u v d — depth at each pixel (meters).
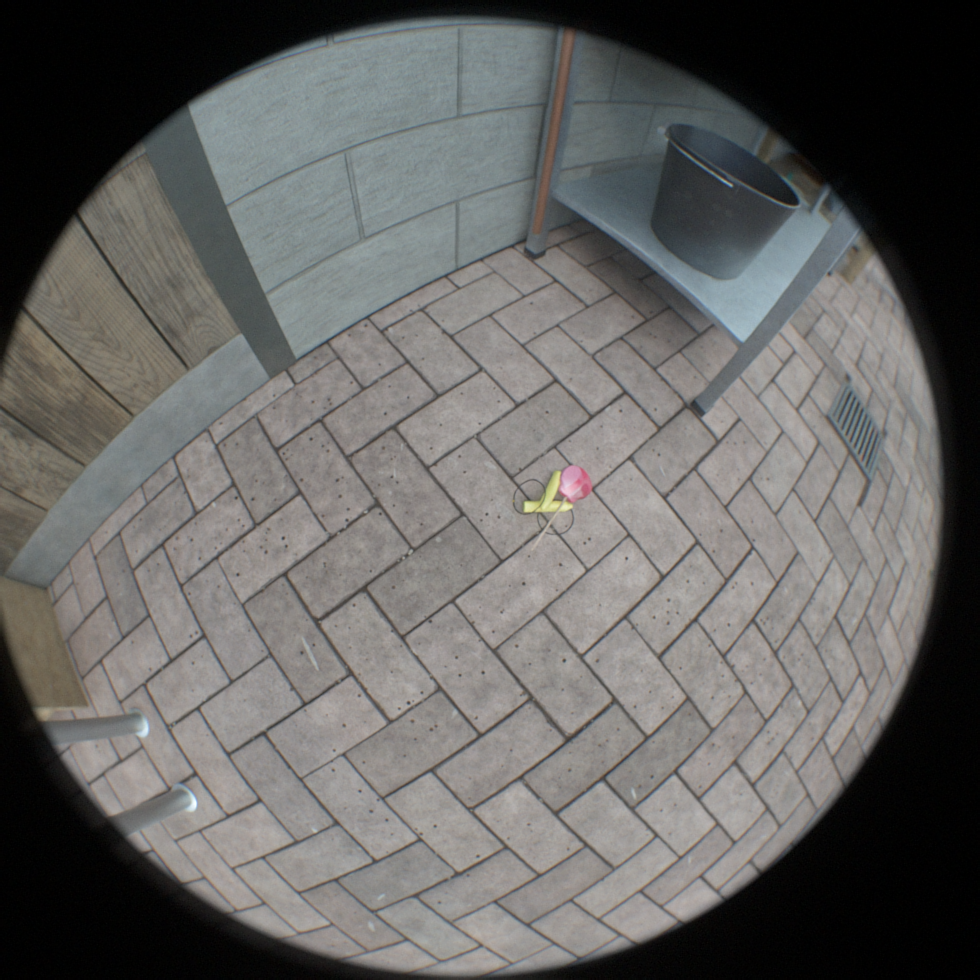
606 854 0.550
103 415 0.554
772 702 0.635
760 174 0.531
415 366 0.844
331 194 0.552
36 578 0.614
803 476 0.792
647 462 0.788
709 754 0.609
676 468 0.787
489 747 0.628
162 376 0.611
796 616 0.690
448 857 0.554
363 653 0.674
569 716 0.645
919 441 0.862
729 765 0.601
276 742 0.614
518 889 0.528
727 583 0.716
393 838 0.564
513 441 0.795
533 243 0.908
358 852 0.550
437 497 0.758
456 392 0.825
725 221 0.533
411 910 0.506
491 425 0.806
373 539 0.733
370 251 0.723
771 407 0.846
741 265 0.631
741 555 0.733
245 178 0.424
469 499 0.759
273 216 0.519
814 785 0.553
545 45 0.420
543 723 0.641
